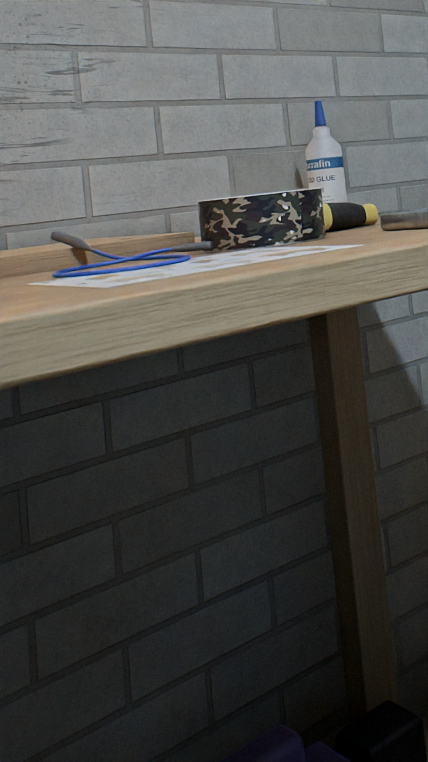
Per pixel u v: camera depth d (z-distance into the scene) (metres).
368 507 1.304
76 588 1.128
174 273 0.623
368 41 1.548
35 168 1.147
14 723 1.069
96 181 1.198
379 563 1.306
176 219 1.269
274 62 1.411
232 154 1.342
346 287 0.618
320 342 1.304
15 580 1.083
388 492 1.469
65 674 1.110
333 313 1.300
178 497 1.228
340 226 0.984
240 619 1.270
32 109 1.153
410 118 1.594
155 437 1.215
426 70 1.634
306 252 0.686
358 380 1.317
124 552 1.171
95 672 1.134
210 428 1.270
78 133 1.189
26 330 0.475
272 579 1.310
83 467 1.148
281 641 1.310
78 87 1.196
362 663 1.269
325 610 1.364
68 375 1.147
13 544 1.085
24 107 1.147
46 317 0.482
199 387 1.265
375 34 1.561
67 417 1.141
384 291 0.641
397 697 1.301
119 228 1.212
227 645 1.253
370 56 1.547
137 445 1.197
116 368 1.189
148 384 1.216
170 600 1.206
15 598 1.081
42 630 1.098
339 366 1.296
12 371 0.468
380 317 1.498
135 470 1.192
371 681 1.275
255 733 1.268
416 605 1.482
